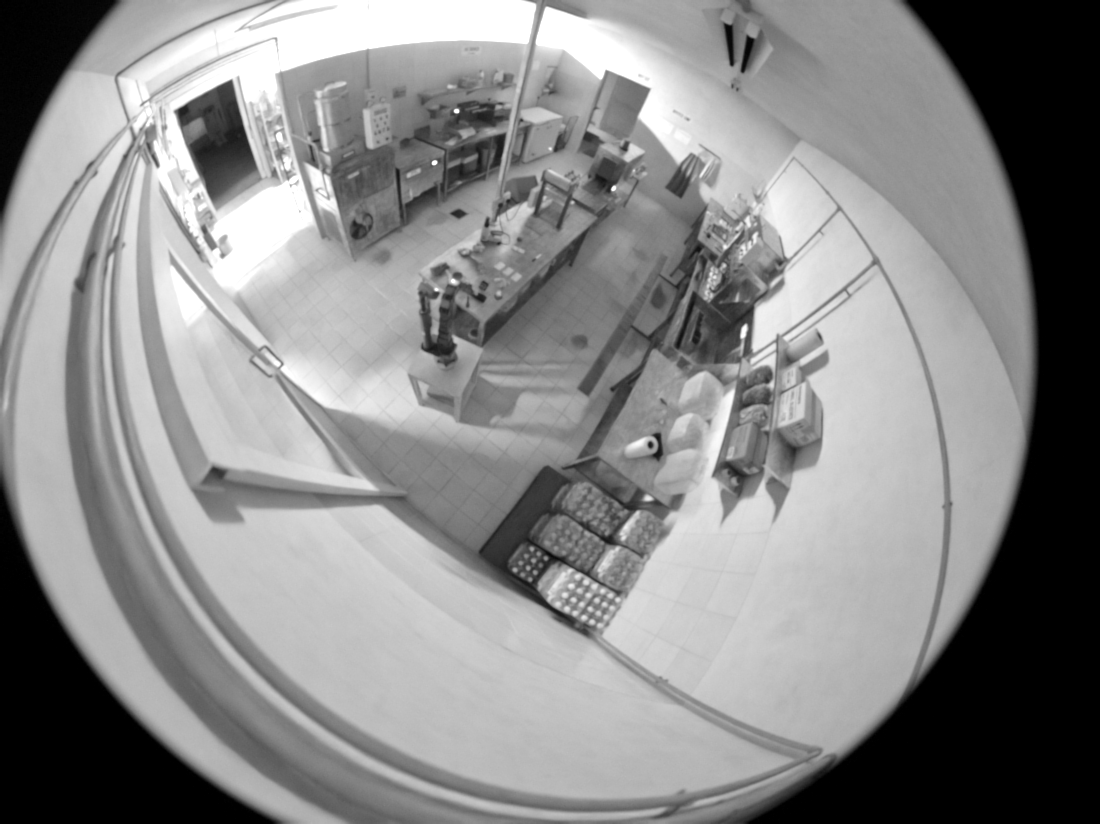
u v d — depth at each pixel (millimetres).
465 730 175
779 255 1969
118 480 77
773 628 452
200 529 195
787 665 274
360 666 213
